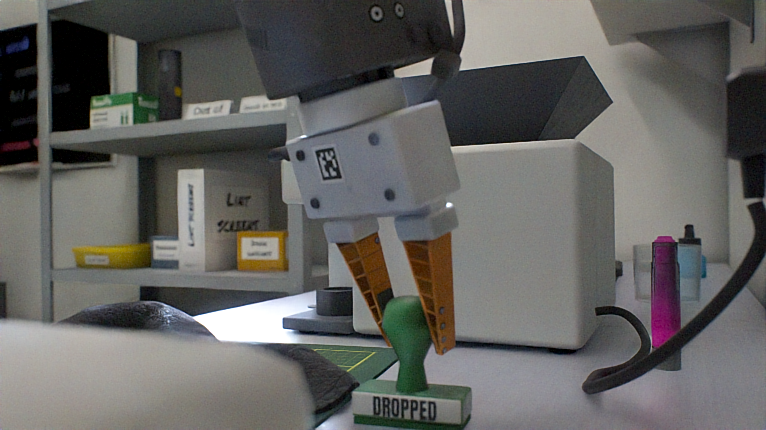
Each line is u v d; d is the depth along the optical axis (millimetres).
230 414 104
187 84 2055
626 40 1413
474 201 522
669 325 438
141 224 2098
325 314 607
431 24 315
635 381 413
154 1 1706
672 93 1431
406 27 293
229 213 1675
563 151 490
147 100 1827
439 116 298
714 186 1395
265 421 110
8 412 81
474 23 1633
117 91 2193
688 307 739
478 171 520
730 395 378
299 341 565
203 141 1717
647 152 1454
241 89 1960
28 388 92
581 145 493
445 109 595
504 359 482
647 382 410
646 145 1455
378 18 279
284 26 277
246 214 1746
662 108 1440
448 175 300
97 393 92
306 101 305
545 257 497
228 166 1983
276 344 416
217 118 1499
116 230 2198
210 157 2014
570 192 488
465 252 525
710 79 1308
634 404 363
